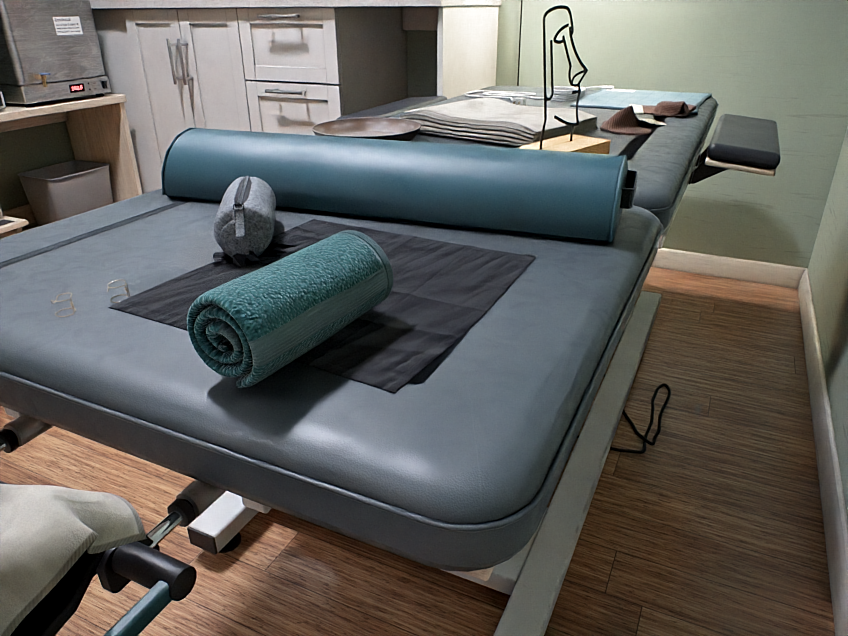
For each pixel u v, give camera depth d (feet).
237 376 1.399
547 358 1.566
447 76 6.224
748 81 6.397
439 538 1.180
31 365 1.602
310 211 2.645
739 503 3.988
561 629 3.194
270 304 1.374
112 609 3.311
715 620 3.232
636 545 3.686
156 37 7.448
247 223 2.076
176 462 1.455
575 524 3.526
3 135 7.718
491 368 1.521
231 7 6.889
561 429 1.374
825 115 6.233
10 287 1.970
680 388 5.180
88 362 1.571
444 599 3.361
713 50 6.418
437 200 2.438
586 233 2.285
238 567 3.558
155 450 1.473
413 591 3.408
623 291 2.003
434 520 1.164
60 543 1.106
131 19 7.465
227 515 3.602
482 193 2.384
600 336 1.730
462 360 1.553
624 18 6.646
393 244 2.290
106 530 1.232
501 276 2.019
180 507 1.502
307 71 6.742
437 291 1.916
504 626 2.950
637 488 4.119
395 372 1.498
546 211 2.313
